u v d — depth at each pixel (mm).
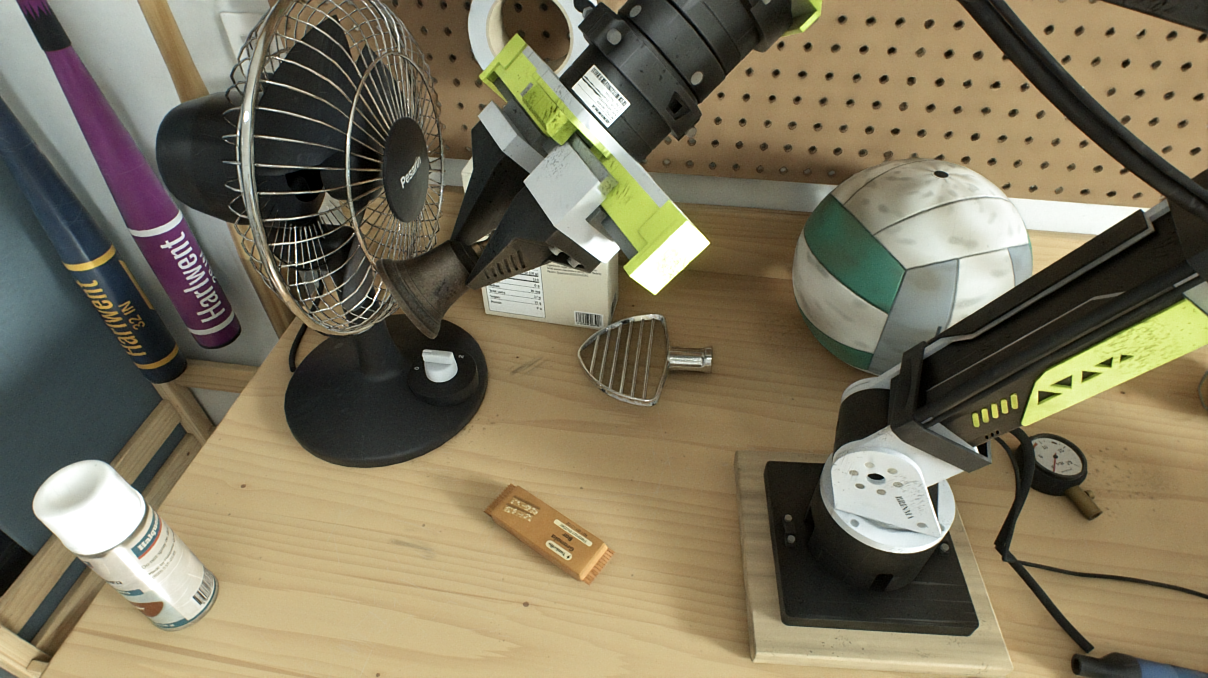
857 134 677
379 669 503
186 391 1239
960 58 611
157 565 478
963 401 359
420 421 648
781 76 649
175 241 877
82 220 898
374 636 521
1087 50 588
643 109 297
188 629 527
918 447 395
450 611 535
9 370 932
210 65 776
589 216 293
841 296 584
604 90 294
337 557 570
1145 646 503
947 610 492
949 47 606
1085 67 598
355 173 495
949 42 603
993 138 657
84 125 760
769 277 829
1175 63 583
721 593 541
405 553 572
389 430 640
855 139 681
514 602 539
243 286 1035
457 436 661
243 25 729
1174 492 599
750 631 507
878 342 582
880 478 442
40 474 995
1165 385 691
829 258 590
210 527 593
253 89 386
